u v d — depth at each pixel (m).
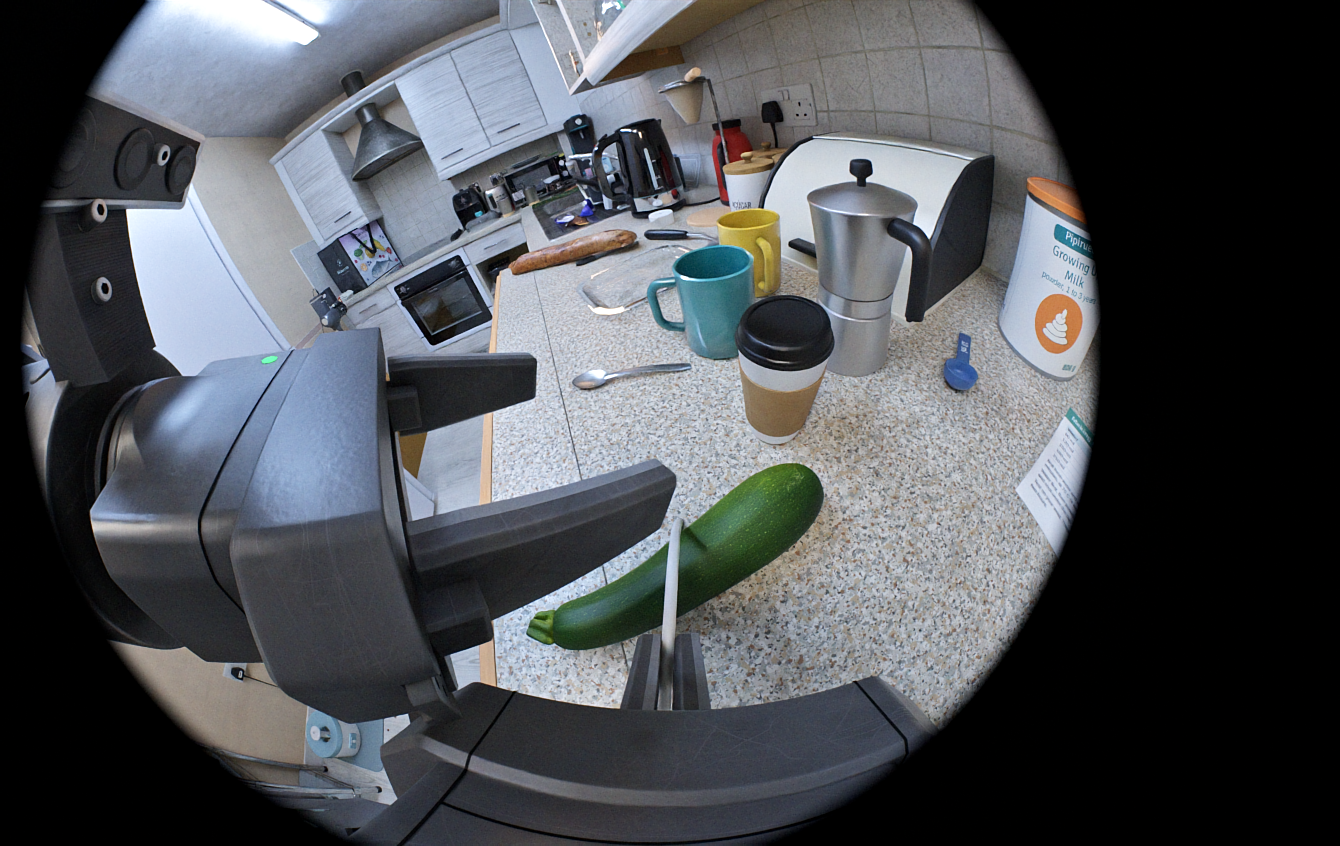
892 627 0.081
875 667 0.070
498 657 0.159
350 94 1.505
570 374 0.388
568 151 1.957
